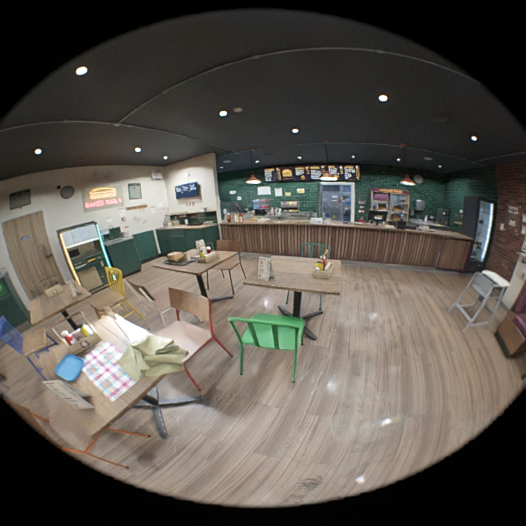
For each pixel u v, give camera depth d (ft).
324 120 5.776
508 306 2.995
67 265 7.242
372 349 4.199
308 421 2.250
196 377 3.682
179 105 3.846
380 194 14.568
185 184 12.675
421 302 5.958
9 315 2.557
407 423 1.344
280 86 3.171
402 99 2.449
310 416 2.389
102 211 9.295
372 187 14.824
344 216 28.901
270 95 3.805
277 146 10.338
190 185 12.543
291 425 2.191
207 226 12.253
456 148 4.423
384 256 9.905
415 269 9.312
